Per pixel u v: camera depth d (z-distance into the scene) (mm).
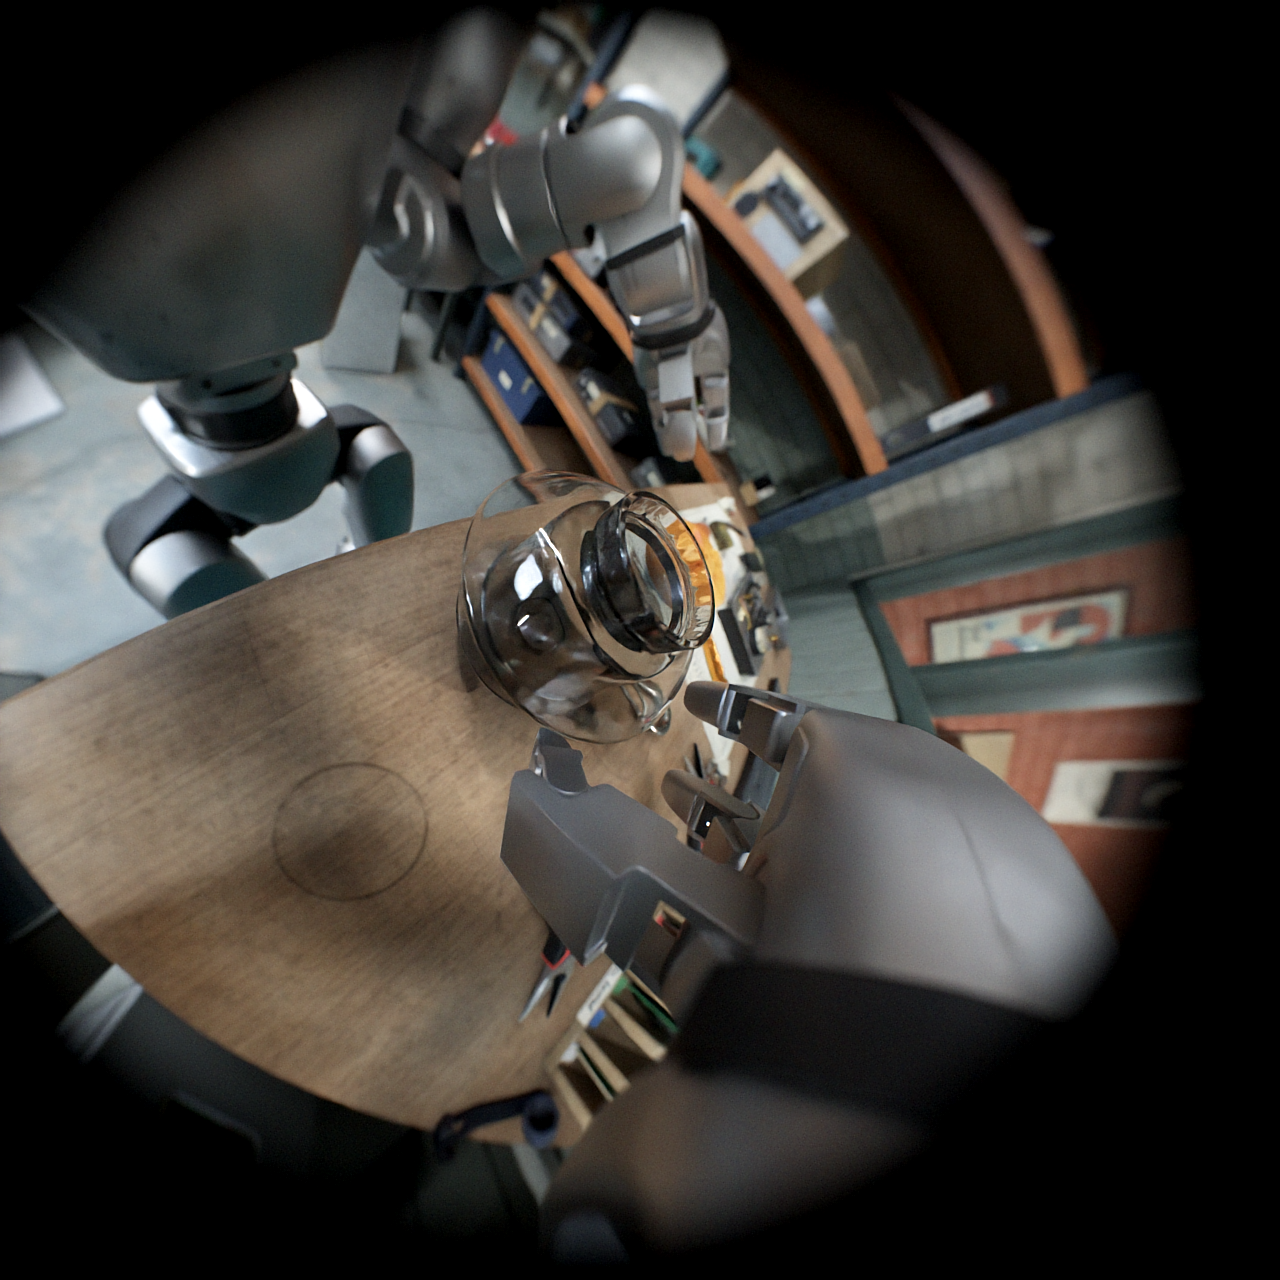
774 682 423
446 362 1121
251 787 69
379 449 244
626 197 64
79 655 295
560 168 57
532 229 84
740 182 340
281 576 89
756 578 447
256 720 75
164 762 53
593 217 75
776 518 637
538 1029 99
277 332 81
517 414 1119
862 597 665
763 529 676
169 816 50
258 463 138
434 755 112
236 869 58
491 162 57
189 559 136
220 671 70
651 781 194
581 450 1434
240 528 168
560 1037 104
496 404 1092
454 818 111
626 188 61
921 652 749
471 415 1159
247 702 74
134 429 374
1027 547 356
